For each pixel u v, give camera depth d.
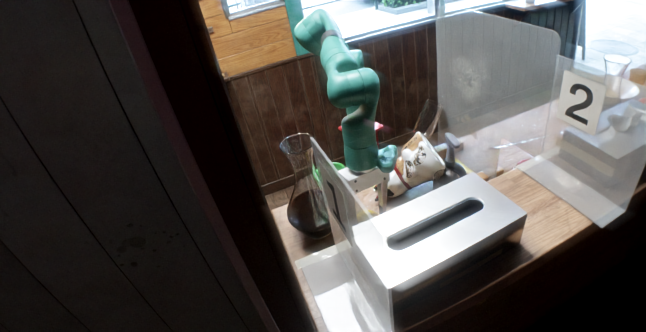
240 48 1.986
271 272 0.329
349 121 0.706
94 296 0.908
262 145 2.349
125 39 0.192
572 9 2.630
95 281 0.884
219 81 0.225
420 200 0.558
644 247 0.902
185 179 0.830
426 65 2.465
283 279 0.340
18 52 0.572
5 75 0.581
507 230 0.484
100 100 0.674
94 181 0.752
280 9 1.950
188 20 0.200
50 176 0.709
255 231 0.298
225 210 0.277
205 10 1.817
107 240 0.837
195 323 1.094
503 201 0.517
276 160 2.444
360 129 0.698
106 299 0.927
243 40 1.969
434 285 0.477
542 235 0.526
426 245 0.482
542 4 2.293
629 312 1.299
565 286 0.656
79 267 0.846
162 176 0.806
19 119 0.629
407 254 0.476
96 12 0.593
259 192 0.279
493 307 0.555
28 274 0.802
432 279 0.467
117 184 0.775
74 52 0.612
